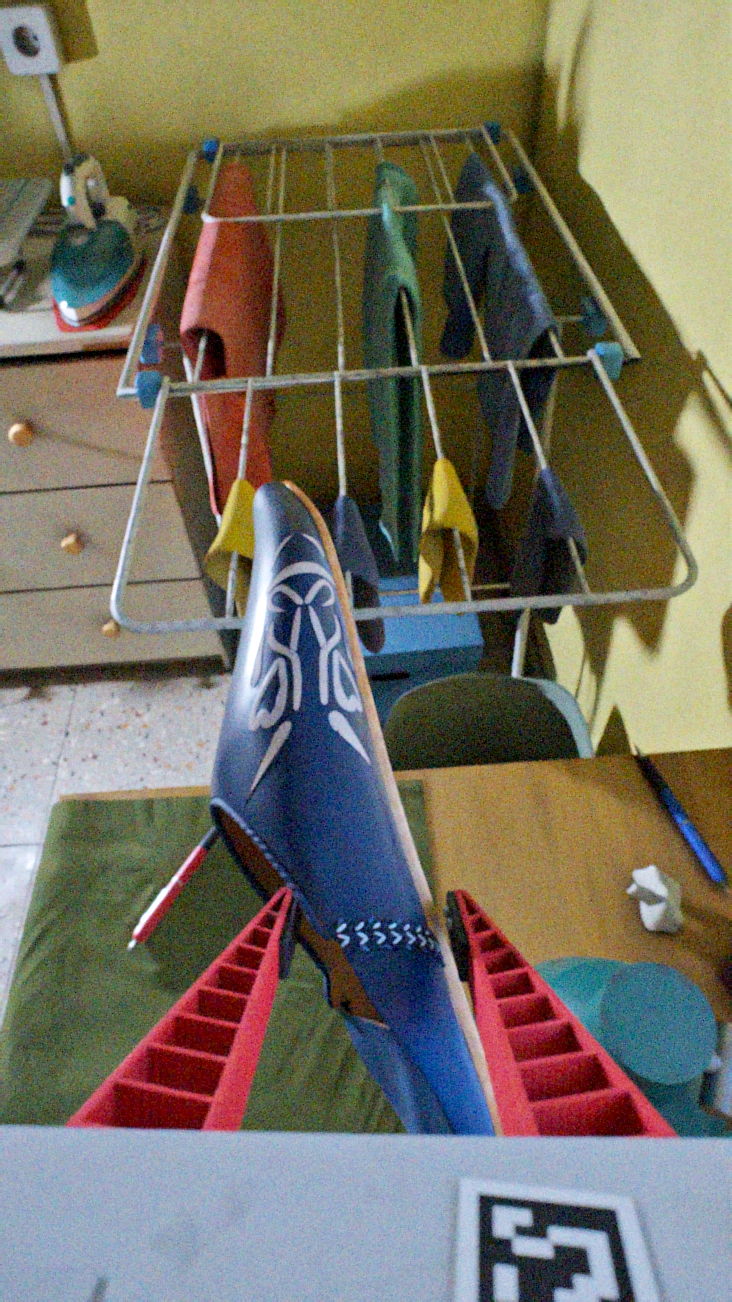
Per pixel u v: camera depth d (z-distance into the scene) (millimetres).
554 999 134
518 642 1203
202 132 1249
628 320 923
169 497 1264
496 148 1296
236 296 900
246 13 1132
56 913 565
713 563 747
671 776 628
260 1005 135
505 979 143
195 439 1429
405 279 863
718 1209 64
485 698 1139
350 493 1863
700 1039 271
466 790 627
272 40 1160
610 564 1061
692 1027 274
